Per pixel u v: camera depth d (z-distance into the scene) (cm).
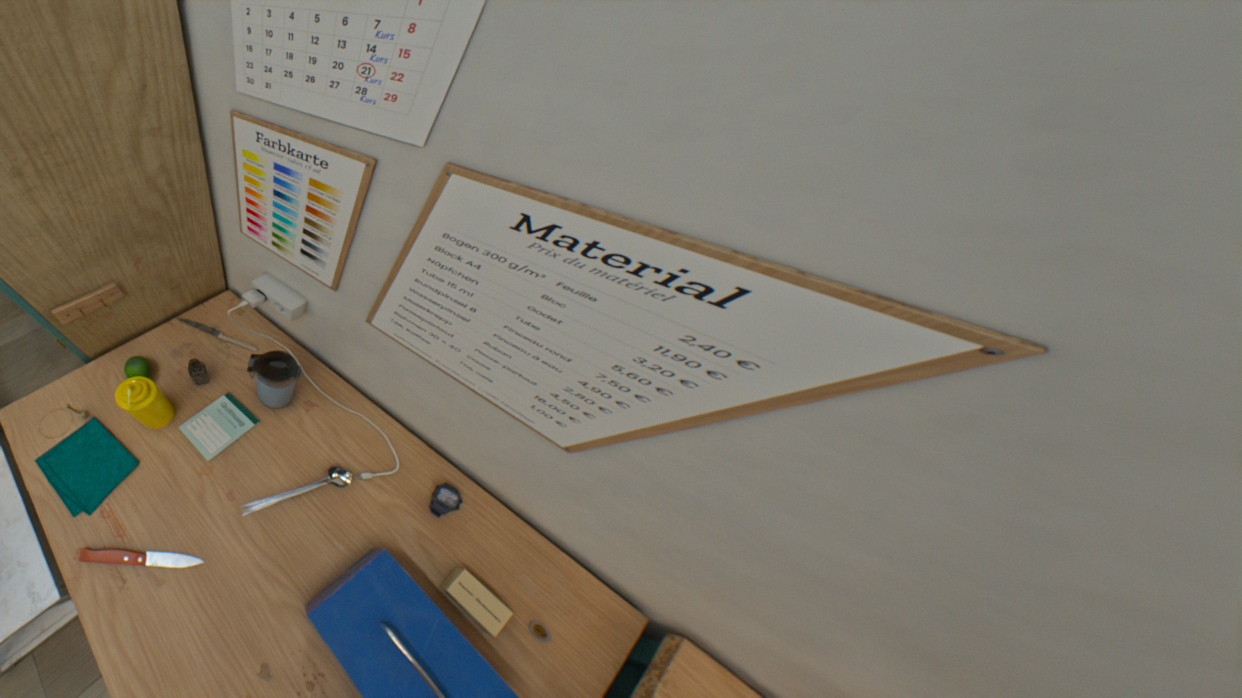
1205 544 20.4
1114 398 19.8
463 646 53.8
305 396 91.2
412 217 47.8
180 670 59.4
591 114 28.6
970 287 21.0
